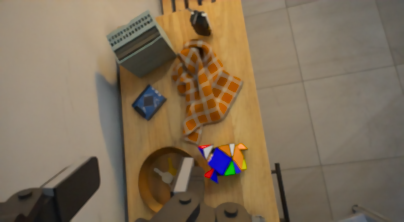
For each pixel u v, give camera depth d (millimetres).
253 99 523
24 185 326
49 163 372
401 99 1175
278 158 1245
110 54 604
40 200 98
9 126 319
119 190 547
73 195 119
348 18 1291
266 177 491
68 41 459
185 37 582
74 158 425
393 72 1202
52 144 383
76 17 495
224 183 506
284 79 1307
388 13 1253
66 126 419
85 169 130
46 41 405
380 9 1265
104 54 577
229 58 550
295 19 1350
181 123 548
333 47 1282
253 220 465
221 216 85
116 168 549
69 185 116
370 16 1269
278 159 1245
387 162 1142
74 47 473
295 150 1235
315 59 1291
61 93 420
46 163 366
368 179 1146
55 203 108
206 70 551
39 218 99
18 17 359
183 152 517
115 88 601
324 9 1325
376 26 1255
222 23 568
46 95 387
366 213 997
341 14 1302
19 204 93
